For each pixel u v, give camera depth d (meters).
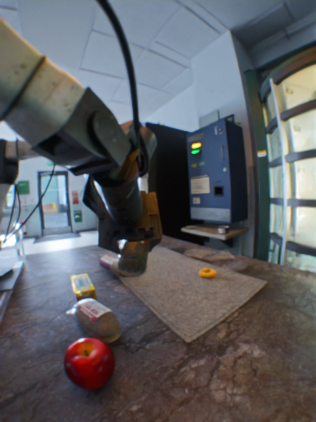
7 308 0.332
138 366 0.221
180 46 1.362
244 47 1.264
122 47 0.103
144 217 0.283
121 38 0.097
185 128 2.312
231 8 0.884
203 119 1.563
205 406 0.148
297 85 0.577
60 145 0.140
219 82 1.332
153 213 0.307
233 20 0.998
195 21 1.047
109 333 0.269
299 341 0.220
